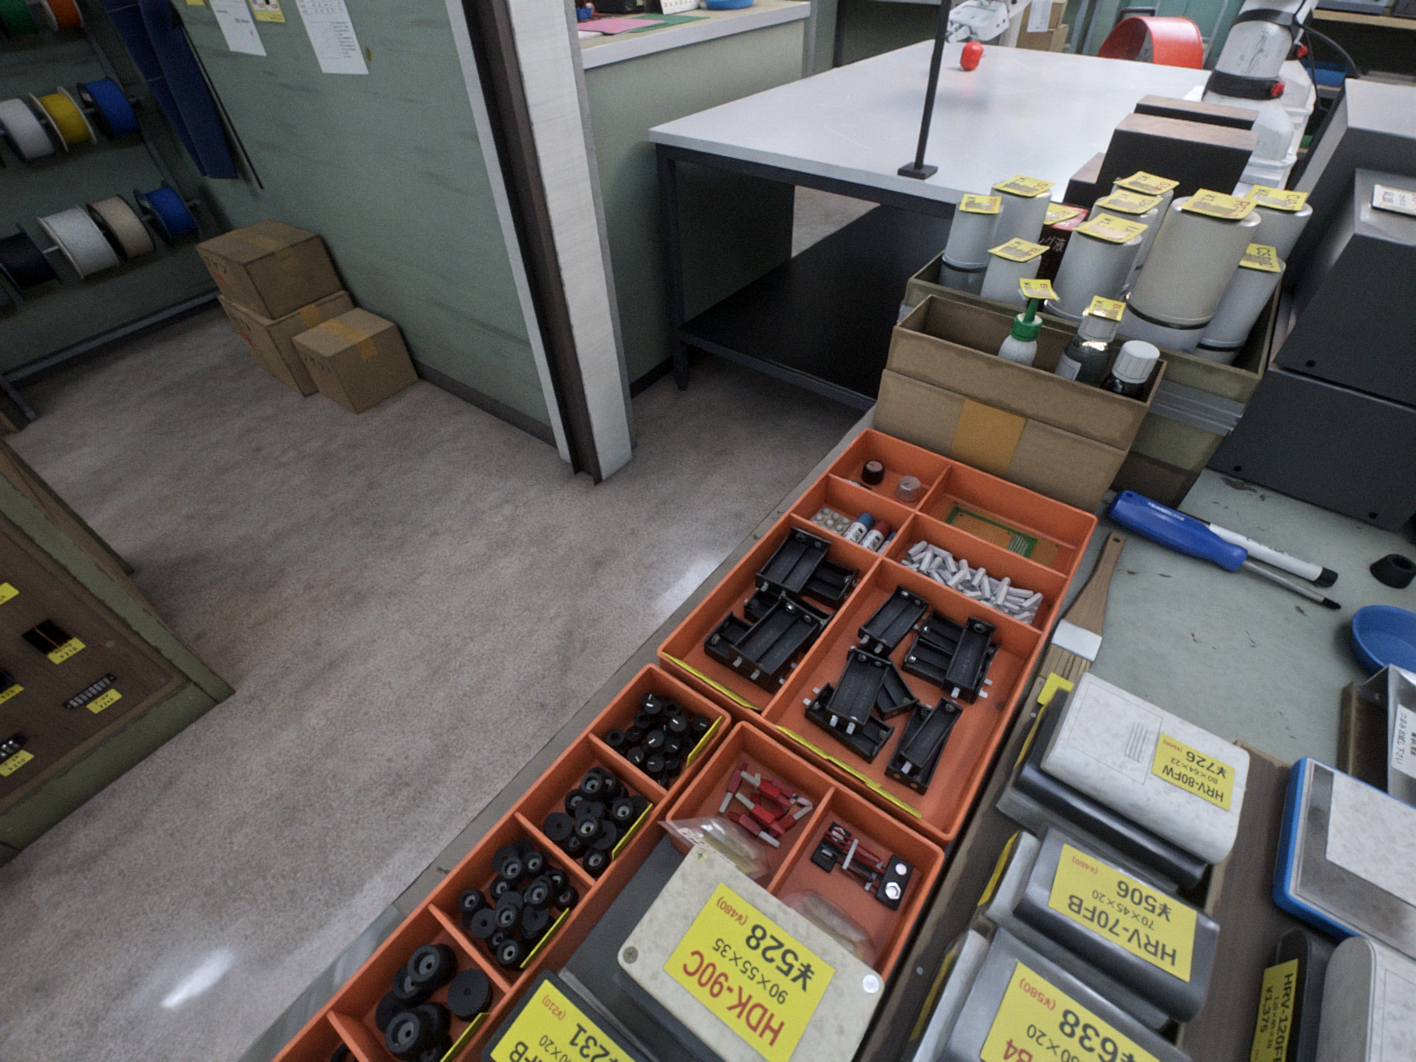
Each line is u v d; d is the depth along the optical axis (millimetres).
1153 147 629
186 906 1012
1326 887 285
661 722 419
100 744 1121
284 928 990
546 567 1521
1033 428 491
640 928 247
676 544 1564
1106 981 255
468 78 1140
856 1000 229
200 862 1061
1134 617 471
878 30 3079
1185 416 495
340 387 1926
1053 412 475
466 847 371
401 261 1746
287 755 1198
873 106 1624
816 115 1566
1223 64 1172
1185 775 288
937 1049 237
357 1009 301
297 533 1623
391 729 1233
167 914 1003
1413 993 212
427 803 1130
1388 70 2341
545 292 1380
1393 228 434
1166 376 486
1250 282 471
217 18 1572
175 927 990
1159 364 474
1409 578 475
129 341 2387
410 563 1540
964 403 514
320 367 1926
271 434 1932
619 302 1753
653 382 2062
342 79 1414
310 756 1196
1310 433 518
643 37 1422
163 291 2412
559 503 1677
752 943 242
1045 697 392
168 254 2376
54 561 960
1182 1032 252
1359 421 492
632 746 401
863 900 342
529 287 1365
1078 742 302
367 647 1370
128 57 2049
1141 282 478
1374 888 283
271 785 1156
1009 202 575
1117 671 440
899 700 423
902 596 465
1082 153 1315
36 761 1043
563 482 1736
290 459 1841
